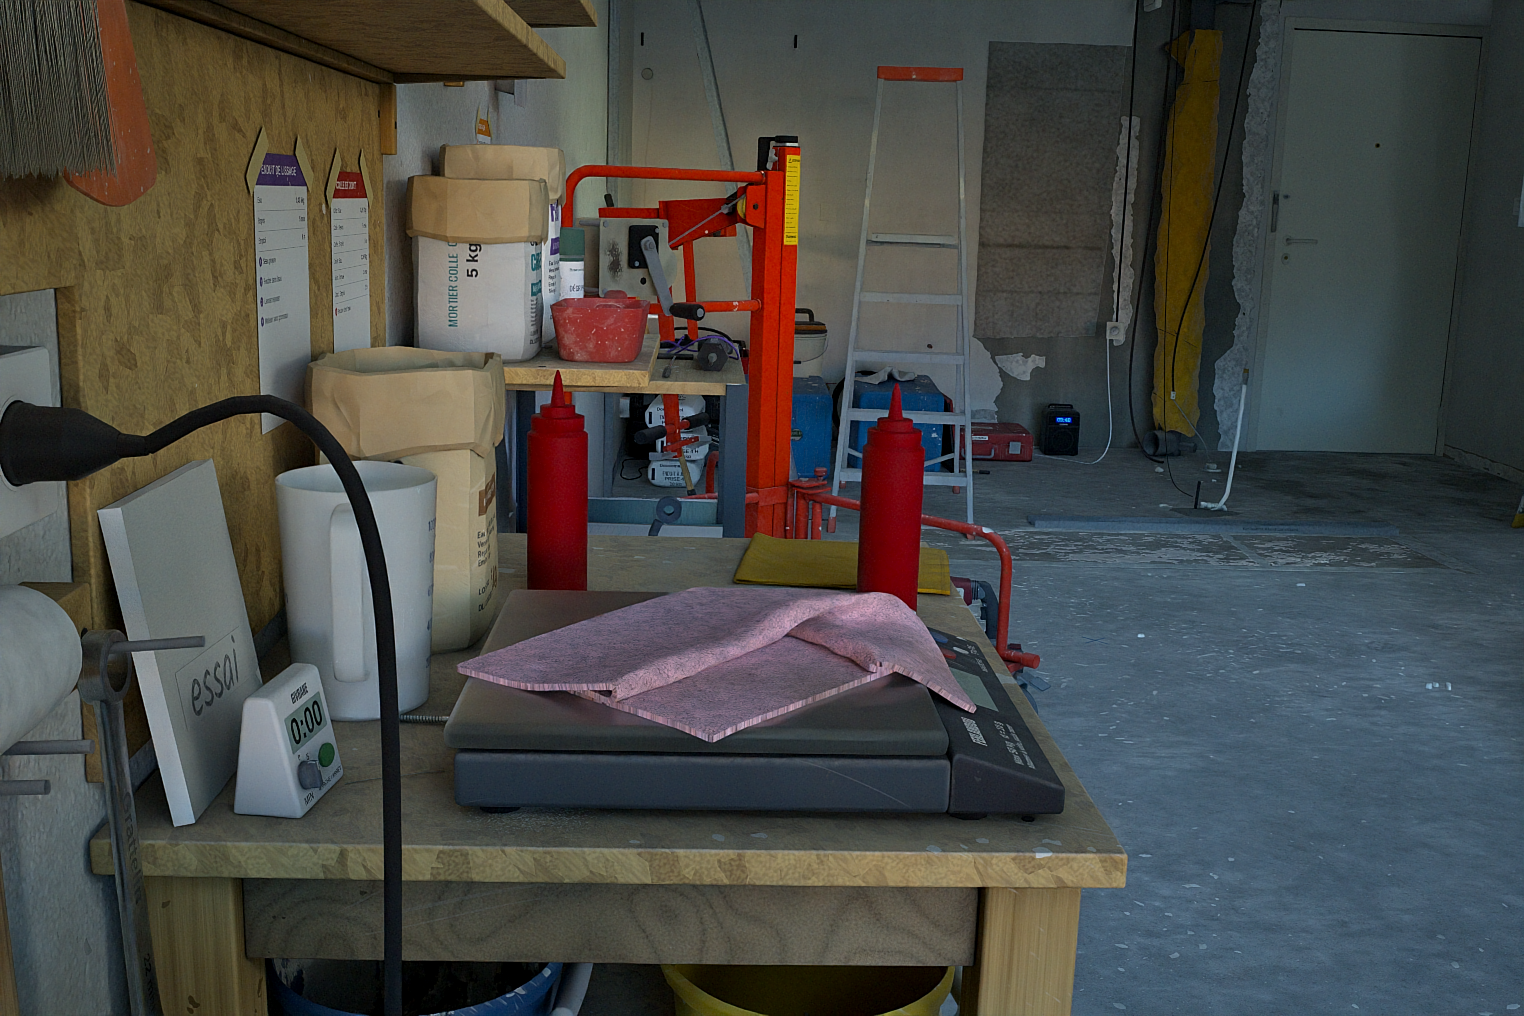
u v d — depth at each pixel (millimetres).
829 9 6936
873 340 7251
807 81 6997
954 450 6034
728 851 849
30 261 676
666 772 875
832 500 3539
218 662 929
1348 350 7349
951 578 3689
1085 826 896
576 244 2566
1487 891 2615
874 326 7237
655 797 878
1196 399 7097
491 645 1012
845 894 895
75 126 520
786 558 1522
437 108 1902
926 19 6961
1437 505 6170
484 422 1172
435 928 890
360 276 1436
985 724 960
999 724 971
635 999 1363
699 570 1484
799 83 6998
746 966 1175
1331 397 7392
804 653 1002
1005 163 7106
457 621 1189
